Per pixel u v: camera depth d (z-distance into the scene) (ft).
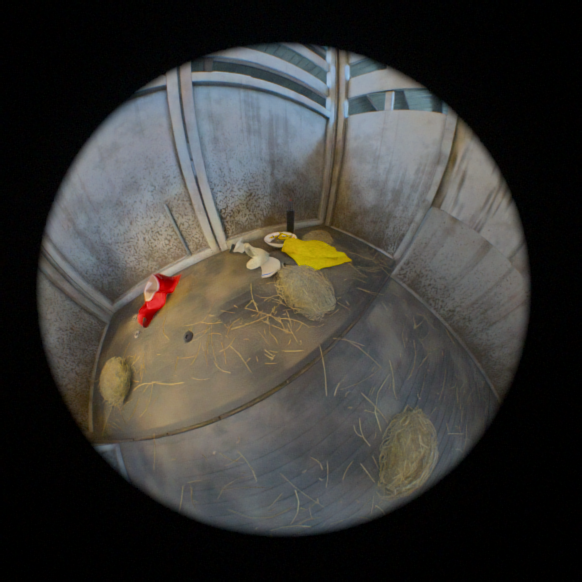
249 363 0.740
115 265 0.741
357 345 0.794
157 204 0.844
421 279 0.975
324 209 2.718
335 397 0.550
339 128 0.953
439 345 0.571
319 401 0.543
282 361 0.756
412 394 0.395
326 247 1.737
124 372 0.376
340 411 0.476
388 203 1.440
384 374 0.585
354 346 0.789
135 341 0.682
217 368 0.689
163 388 0.478
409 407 0.337
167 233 1.205
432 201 0.709
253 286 1.281
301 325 0.943
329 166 1.762
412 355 0.620
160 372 0.563
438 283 0.754
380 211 1.680
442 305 0.741
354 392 0.548
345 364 0.704
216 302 1.134
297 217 2.558
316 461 0.246
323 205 2.580
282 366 0.730
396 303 1.049
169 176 0.711
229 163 1.066
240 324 0.962
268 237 1.971
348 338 0.846
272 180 1.623
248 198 1.667
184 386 0.542
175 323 0.928
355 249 1.942
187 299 1.161
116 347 0.535
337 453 0.265
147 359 0.601
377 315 0.965
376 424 0.346
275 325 0.962
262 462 0.250
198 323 0.948
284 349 0.816
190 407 0.445
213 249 1.861
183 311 1.039
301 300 0.990
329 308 0.930
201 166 0.849
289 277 1.116
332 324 0.947
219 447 0.286
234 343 0.840
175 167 0.678
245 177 1.363
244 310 1.064
